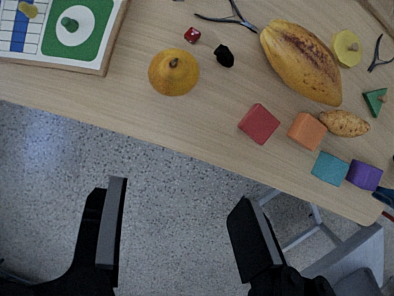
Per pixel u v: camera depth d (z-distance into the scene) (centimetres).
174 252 131.2
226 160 35.6
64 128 82.1
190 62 22.0
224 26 24.6
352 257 57.6
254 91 30.6
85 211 5.6
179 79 21.7
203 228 126.3
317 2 23.6
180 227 122.9
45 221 102.3
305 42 20.7
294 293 6.8
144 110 29.0
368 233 56.7
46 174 90.0
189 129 31.9
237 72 28.7
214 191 115.9
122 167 99.0
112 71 24.9
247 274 8.6
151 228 119.5
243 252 9.1
